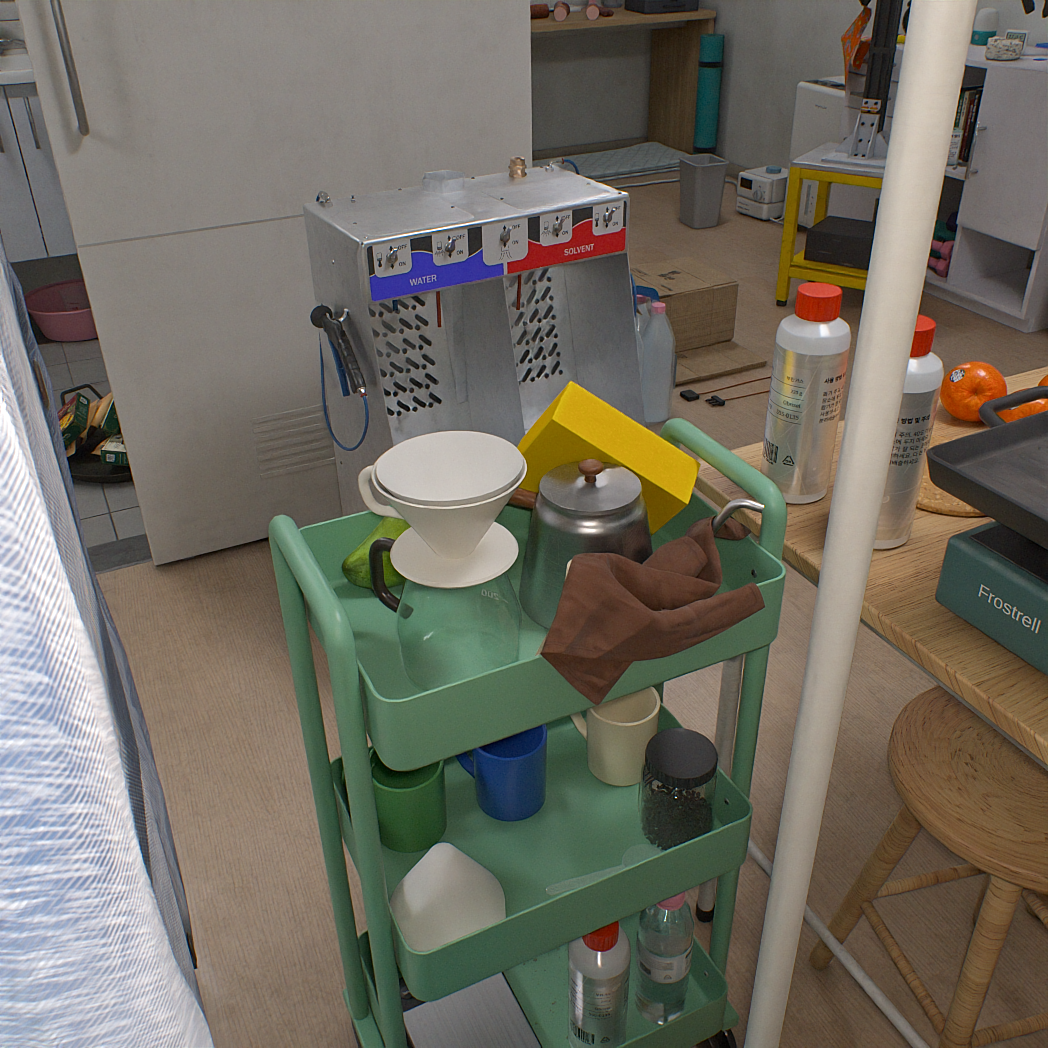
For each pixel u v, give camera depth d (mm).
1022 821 1037
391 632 949
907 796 1076
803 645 1988
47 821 122
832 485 1070
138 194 1873
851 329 3338
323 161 1989
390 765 801
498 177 1724
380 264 1464
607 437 960
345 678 782
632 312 1706
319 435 2255
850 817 1627
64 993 129
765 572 931
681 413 2844
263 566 2247
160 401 2069
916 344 874
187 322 2019
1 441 113
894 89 3462
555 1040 1230
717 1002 1196
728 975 1398
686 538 927
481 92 2060
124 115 1804
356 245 1450
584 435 949
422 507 759
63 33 1668
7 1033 123
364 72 1945
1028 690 800
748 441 2699
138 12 1741
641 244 4133
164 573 2231
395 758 795
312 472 2293
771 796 1667
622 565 859
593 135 5389
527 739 1164
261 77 1871
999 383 1151
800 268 3438
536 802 1134
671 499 968
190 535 2235
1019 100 3052
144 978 146
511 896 1053
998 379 1152
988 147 3187
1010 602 804
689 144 5193
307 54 1887
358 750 822
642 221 4402
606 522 895
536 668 810
